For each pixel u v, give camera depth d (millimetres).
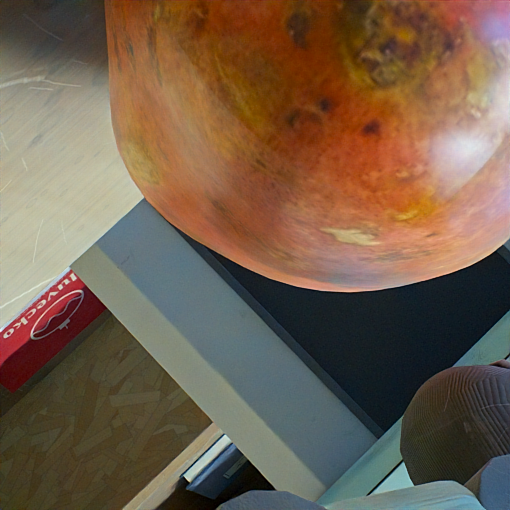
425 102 172
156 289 900
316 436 866
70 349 1965
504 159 183
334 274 211
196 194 216
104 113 314
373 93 170
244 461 1628
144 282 902
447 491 160
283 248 204
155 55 199
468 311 868
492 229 200
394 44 169
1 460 1964
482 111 176
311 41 170
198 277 898
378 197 180
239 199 197
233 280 892
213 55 181
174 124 204
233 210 205
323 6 169
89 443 1961
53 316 1711
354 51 169
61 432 1968
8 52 261
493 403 201
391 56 169
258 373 879
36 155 303
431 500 157
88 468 1951
